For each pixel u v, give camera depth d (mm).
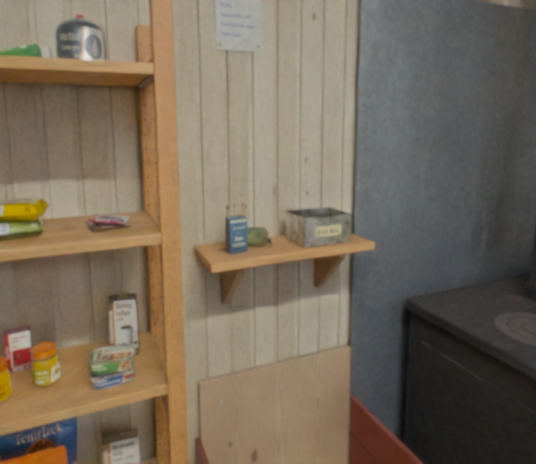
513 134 1732
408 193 1558
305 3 1331
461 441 1373
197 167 1276
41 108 1094
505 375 1212
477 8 1563
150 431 1329
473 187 1685
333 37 1386
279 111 1348
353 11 1401
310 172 1423
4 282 1110
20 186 1094
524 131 1755
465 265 1729
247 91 1297
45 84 1083
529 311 1439
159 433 1297
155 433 1317
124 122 1171
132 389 989
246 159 1327
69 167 1132
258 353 1443
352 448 1597
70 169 1134
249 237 1259
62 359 1120
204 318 1355
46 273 1147
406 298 1627
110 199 1188
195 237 1297
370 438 1483
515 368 1161
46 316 1162
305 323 1502
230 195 1323
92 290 1200
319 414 1547
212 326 1362
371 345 1591
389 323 1611
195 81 1238
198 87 1244
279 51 1319
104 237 920
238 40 1260
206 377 1387
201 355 1361
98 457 1283
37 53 949
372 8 1388
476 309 1458
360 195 1475
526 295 1563
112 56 1135
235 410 1405
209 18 1221
